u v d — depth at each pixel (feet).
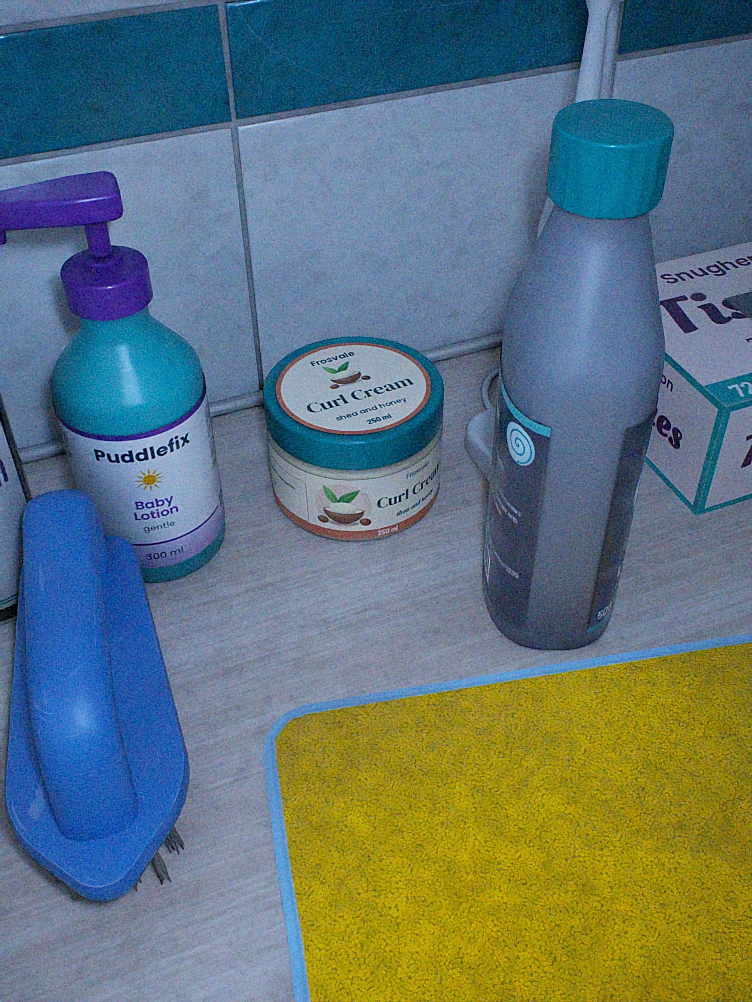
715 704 1.364
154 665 1.279
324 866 1.202
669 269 1.786
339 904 1.167
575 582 1.334
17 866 1.214
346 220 1.733
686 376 1.567
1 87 1.401
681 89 1.825
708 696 1.374
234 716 1.368
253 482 1.716
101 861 1.086
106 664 1.103
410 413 1.515
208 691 1.399
